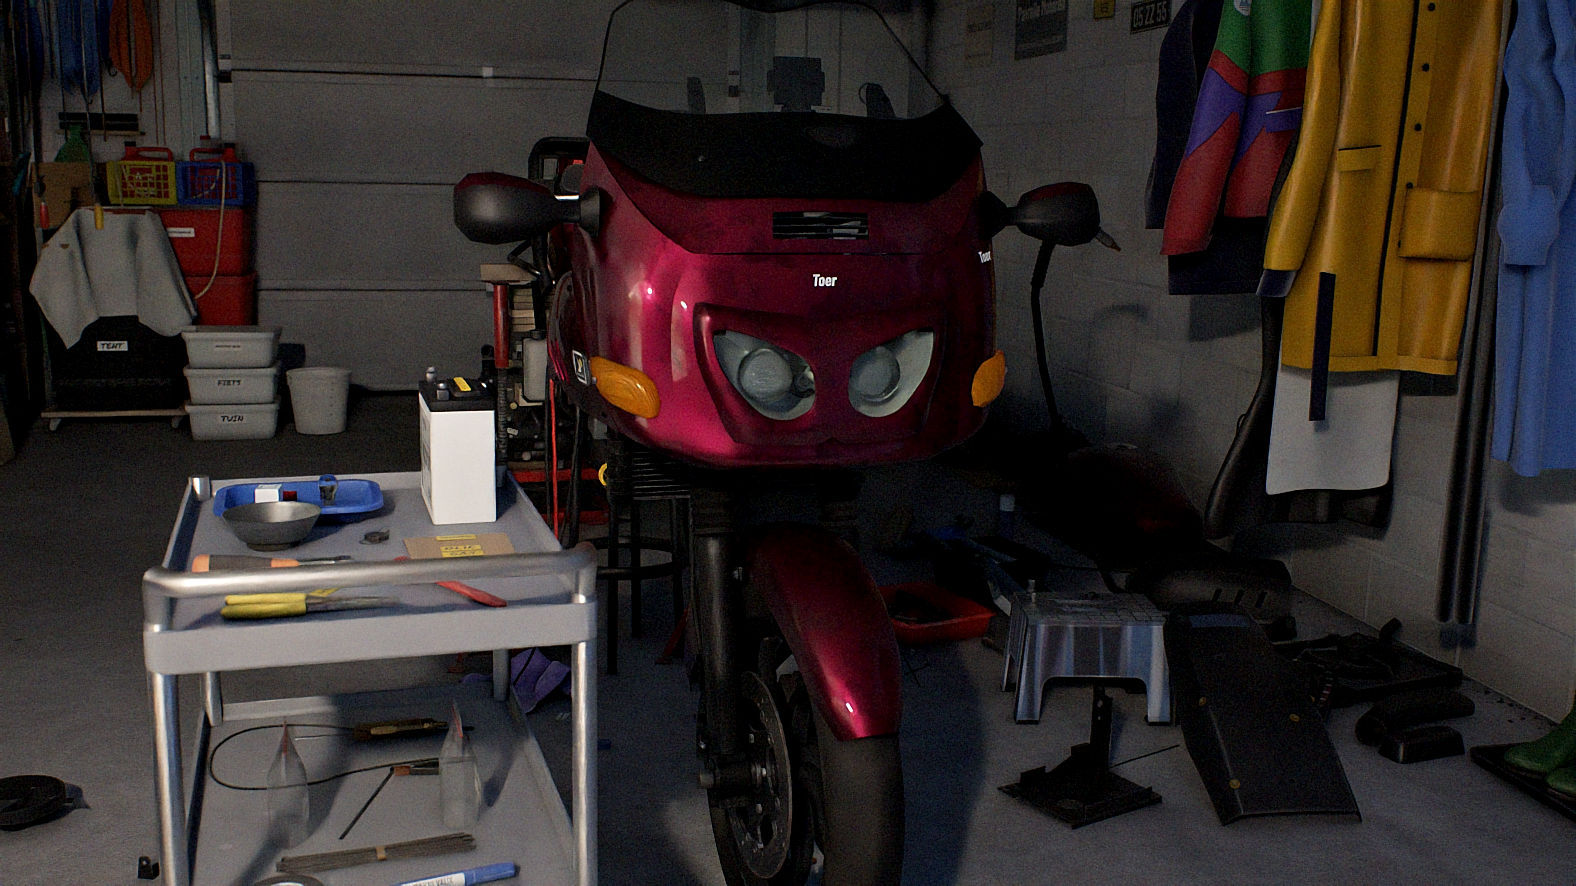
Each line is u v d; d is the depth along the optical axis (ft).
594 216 6.679
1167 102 12.671
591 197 6.668
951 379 7.027
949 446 7.050
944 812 9.523
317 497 6.471
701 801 9.614
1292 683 10.095
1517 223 8.853
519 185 6.573
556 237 10.956
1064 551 16.054
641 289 6.608
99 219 18.275
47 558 14.958
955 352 7.033
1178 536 15.875
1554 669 11.301
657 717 11.045
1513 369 9.350
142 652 12.226
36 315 24.150
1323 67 10.716
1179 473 17.241
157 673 4.483
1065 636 10.980
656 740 10.608
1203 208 12.138
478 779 5.800
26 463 19.425
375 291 25.010
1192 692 10.098
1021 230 7.436
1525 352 9.281
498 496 6.658
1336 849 9.105
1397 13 10.917
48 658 12.032
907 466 20.394
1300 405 11.885
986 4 23.219
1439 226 10.986
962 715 11.210
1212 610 10.729
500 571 4.537
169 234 22.548
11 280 22.088
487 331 25.508
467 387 6.228
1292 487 12.025
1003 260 22.753
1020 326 22.101
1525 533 11.593
